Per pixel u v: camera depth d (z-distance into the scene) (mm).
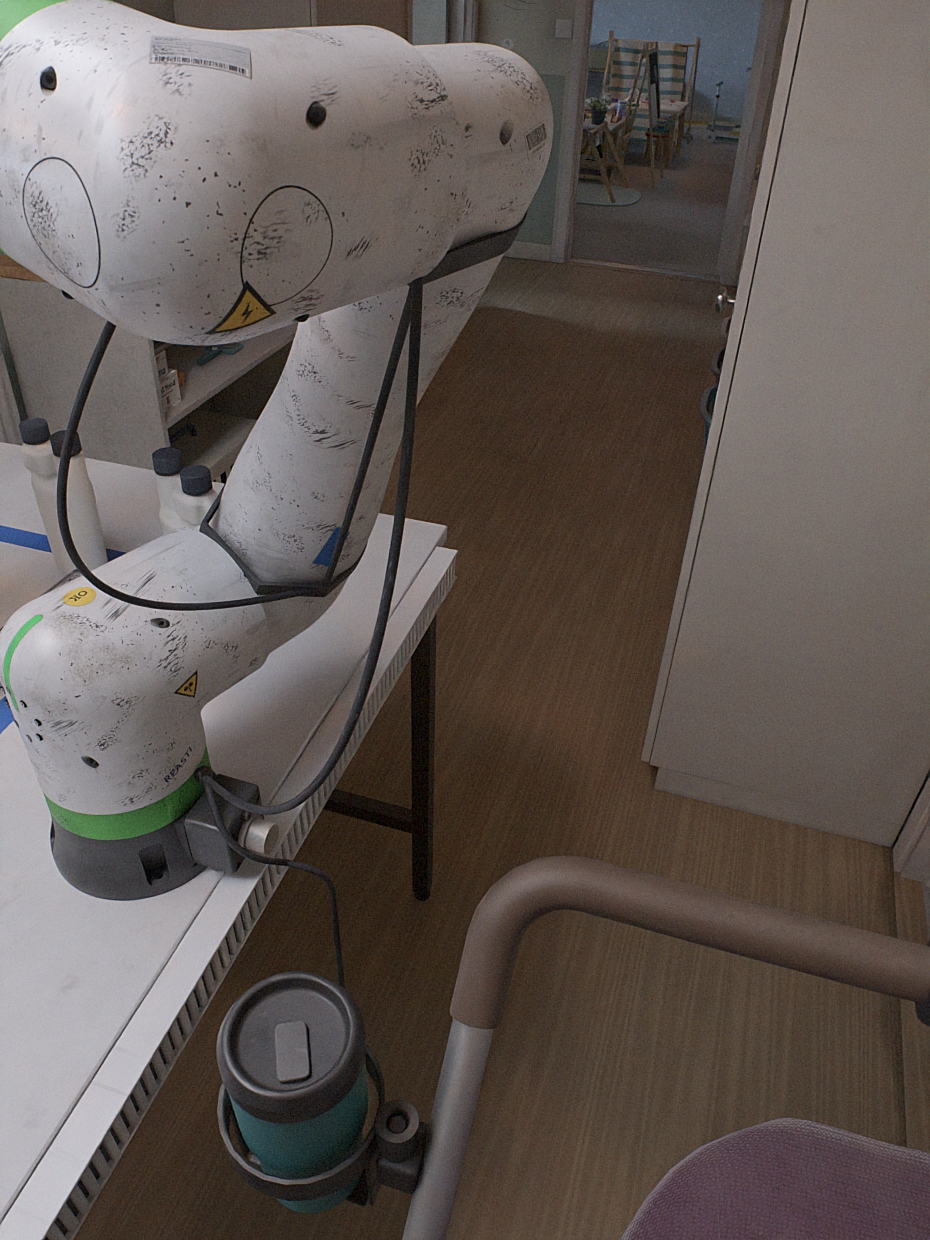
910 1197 511
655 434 3345
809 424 1376
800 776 1771
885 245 1202
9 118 332
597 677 2208
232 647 693
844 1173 523
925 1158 534
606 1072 1418
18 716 638
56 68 325
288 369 605
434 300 517
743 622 1613
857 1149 539
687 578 1600
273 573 708
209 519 727
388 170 377
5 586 1077
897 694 1596
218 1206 1237
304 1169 479
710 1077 1414
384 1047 1441
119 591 589
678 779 1877
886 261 1213
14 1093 597
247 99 326
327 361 564
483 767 1953
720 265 5056
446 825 1820
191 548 696
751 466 1444
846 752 1703
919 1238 489
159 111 312
